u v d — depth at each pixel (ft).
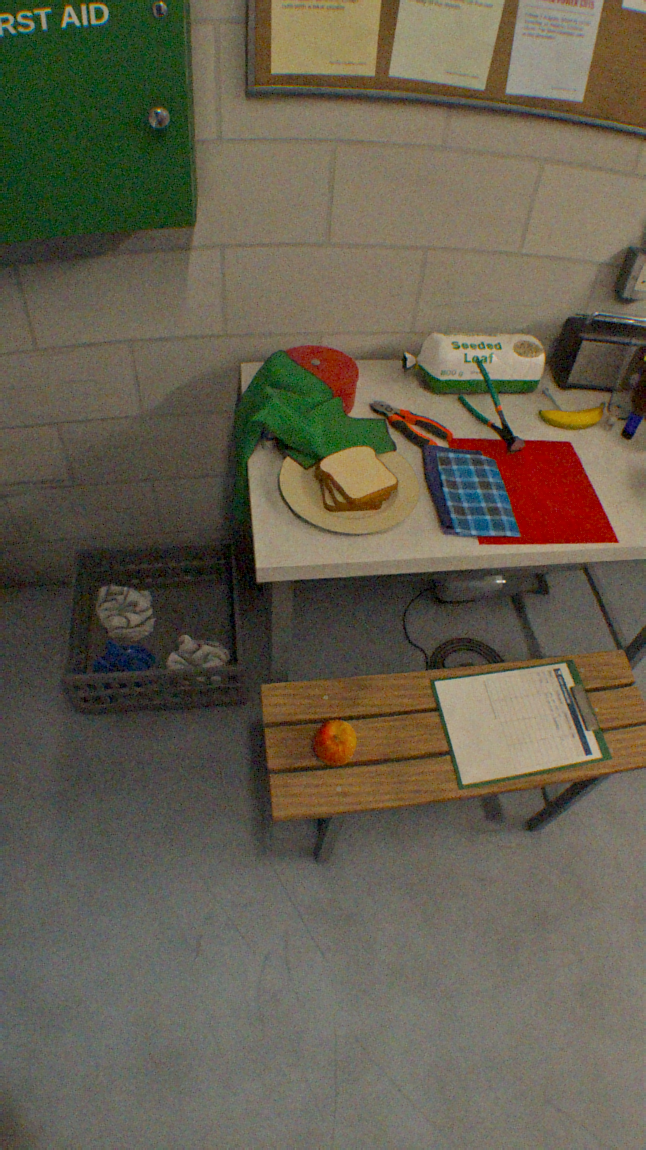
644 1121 3.374
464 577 5.453
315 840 4.675
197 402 4.519
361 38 2.626
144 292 3.753
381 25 2.577
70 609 5.066
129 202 2.839
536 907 4.380
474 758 3.609
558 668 4.005
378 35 2.619
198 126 2.965
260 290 3.852
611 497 3.627
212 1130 3.378
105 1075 3.543
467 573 5.409
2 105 2.336
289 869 4.529
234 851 4.591
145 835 4.621
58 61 2.230
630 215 3.550
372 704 3.821
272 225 3.500
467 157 3.233
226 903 4.348
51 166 2.619
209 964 4.071
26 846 4.484
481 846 4.677
